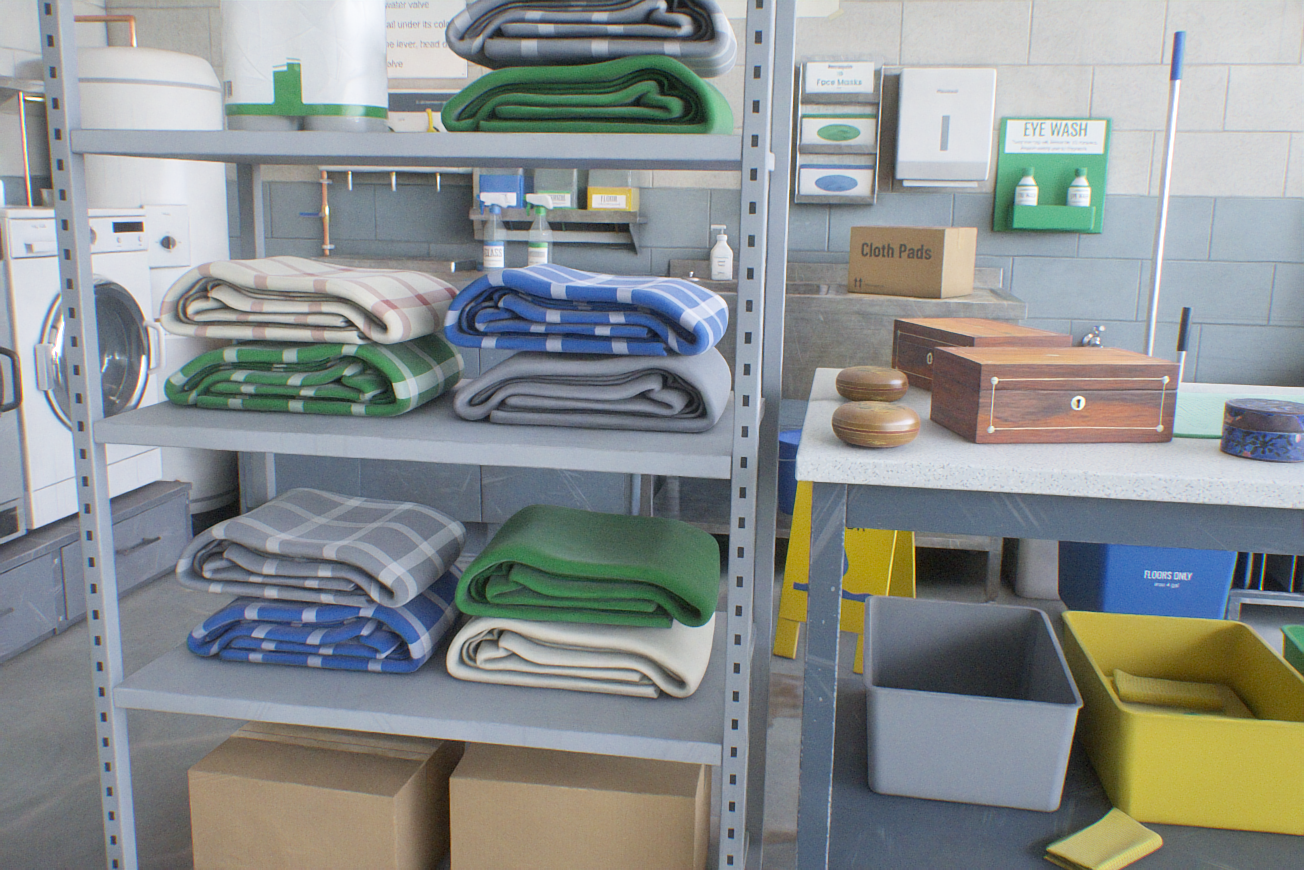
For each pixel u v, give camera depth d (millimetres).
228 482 4116
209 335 1649
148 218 3725
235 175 4240
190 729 2585
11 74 3756
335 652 1699
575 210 3849
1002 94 3746
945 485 1319
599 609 1636
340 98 1573
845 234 3912
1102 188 3735
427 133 1417
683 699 1638
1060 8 3669
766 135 1348
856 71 3737
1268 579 3442
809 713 1419
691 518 3615
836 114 3779
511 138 1401
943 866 1516
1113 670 1925
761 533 1925
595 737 1531
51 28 1471
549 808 1683
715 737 1524
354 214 4191
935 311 3305
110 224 3357
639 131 1489
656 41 1474
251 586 1715
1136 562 2878
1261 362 3766
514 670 1681
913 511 1361
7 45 3732
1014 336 1689
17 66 3781
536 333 1581
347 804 1735
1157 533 1318
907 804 1671
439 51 4019
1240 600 3274
